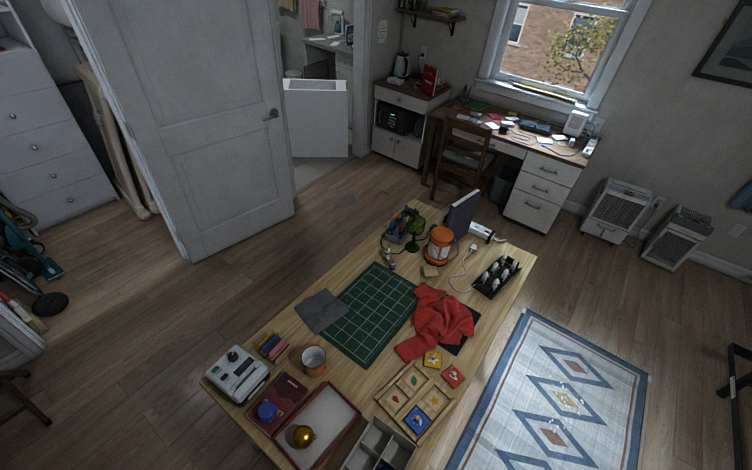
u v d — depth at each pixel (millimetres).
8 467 1548
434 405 1144
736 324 2392
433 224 1821
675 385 2032
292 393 1130
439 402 1152
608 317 2369
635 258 2831
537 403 1898
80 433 1664
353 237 2812
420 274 1579
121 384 1844
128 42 1590
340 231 2856
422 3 3086
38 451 1600
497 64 3053
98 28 1486
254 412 1080
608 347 2197
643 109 2534
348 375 1208
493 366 2050
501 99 3107
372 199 3213
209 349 2021
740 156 2351
